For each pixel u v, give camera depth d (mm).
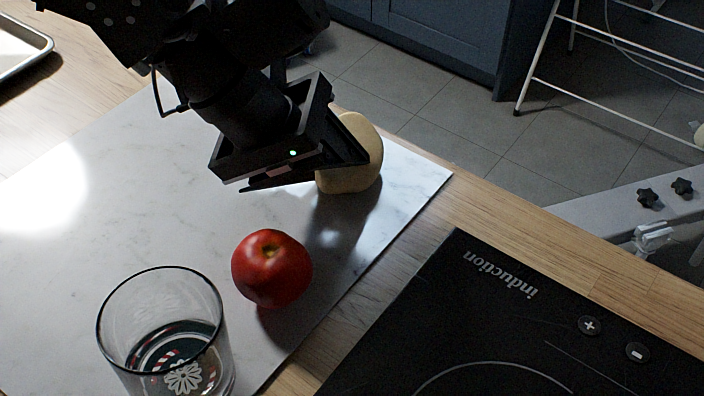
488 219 623
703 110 2089
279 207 628
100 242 600
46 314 552
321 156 553
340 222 616
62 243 600
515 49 2025
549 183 1887
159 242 600
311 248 596
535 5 1987
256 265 517
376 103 2110
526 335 537
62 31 816
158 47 446
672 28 2374
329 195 637
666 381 512
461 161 1943
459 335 537
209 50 474
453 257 588
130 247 597
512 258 587
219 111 498
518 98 2126
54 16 837
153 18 429
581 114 2076
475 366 520
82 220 617
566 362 522
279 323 546
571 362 522
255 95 505
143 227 612
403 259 593
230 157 541
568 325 543
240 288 528
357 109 2091
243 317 550
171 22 433
